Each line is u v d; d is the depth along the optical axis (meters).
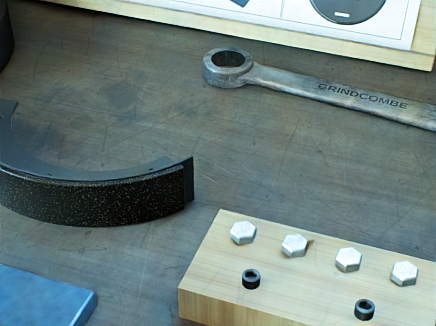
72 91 0.576
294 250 0.405
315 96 0.558
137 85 0.583
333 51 0.608
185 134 0.534
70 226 0.458
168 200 0.459
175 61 0.611
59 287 0.406
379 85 0.584
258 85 0.574
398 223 0.464
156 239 0.452
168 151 0.518
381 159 0.513
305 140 0.529
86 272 0.431
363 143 0.526
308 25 0.621
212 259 0.406
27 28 0.652
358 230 0.459
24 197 0.453
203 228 0.459
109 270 0.432
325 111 0.557
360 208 0.474
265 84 0.570
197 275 0.397
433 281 0.395
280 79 0.571
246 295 0.387
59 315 0.391
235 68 0.575
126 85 0.583
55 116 0.550
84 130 0.537
